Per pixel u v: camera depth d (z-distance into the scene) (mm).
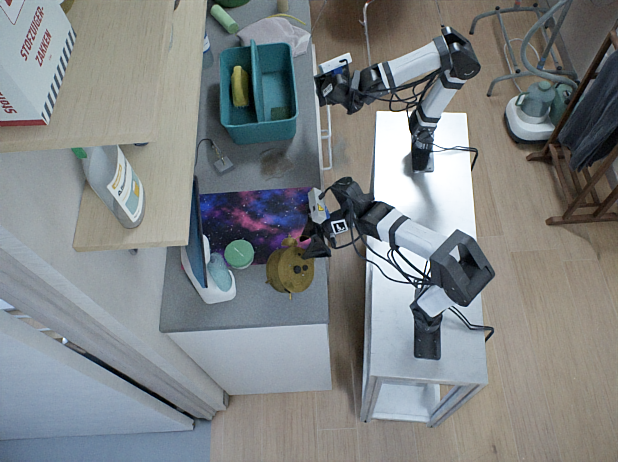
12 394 1381
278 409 2140
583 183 2561
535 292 2309
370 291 2203
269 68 1780
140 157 1020
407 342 1382
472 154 2686
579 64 2775
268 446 2074
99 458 2093
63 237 907
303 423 2107
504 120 2778
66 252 914
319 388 2127
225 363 1706
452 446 2031
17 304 935
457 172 1629
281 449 2065
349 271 2415
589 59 2671
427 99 1489
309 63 1803
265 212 1523
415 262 1491
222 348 1548
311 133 1654
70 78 714
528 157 2641
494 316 2269
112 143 677
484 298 2311
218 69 1817
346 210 1235
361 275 2402
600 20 2546
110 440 2124
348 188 1175
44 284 909
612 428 2025
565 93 2522
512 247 2420
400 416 1966
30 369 1159
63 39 717
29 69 636
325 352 1634
